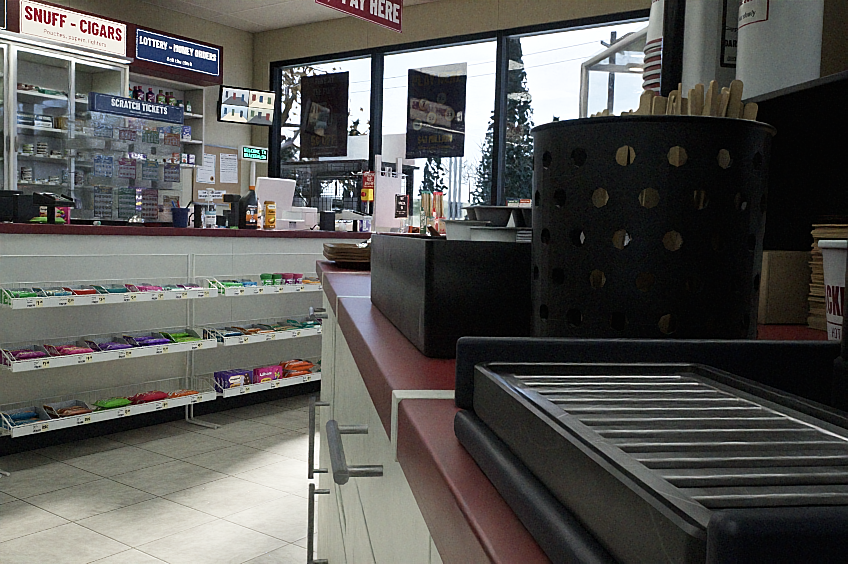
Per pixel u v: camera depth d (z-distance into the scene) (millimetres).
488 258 506
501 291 509
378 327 662
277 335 3980
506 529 219
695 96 380
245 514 2633
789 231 964
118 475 2998
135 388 3631
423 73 6290
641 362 311
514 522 224
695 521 138
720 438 211
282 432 3697
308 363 4207
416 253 540
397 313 641
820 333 716
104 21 5601
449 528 254
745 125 368
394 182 5847
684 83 928
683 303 367
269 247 4236
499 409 259
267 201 4299
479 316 508
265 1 6268
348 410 1059
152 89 6472
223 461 3216
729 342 324
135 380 3629
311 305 4517
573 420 223
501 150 5880
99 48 5582
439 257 501
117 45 5691
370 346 553
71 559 2243
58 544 2344
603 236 374
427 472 297
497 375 273
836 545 119
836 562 119
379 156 5694
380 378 464
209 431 3675
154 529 2481
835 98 737
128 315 3580
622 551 161
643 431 217
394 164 7127
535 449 220
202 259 3889
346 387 1108
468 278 505
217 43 6975
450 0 6027
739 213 372
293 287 4050
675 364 312
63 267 3321
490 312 509
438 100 6215
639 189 366
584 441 189
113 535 2424
